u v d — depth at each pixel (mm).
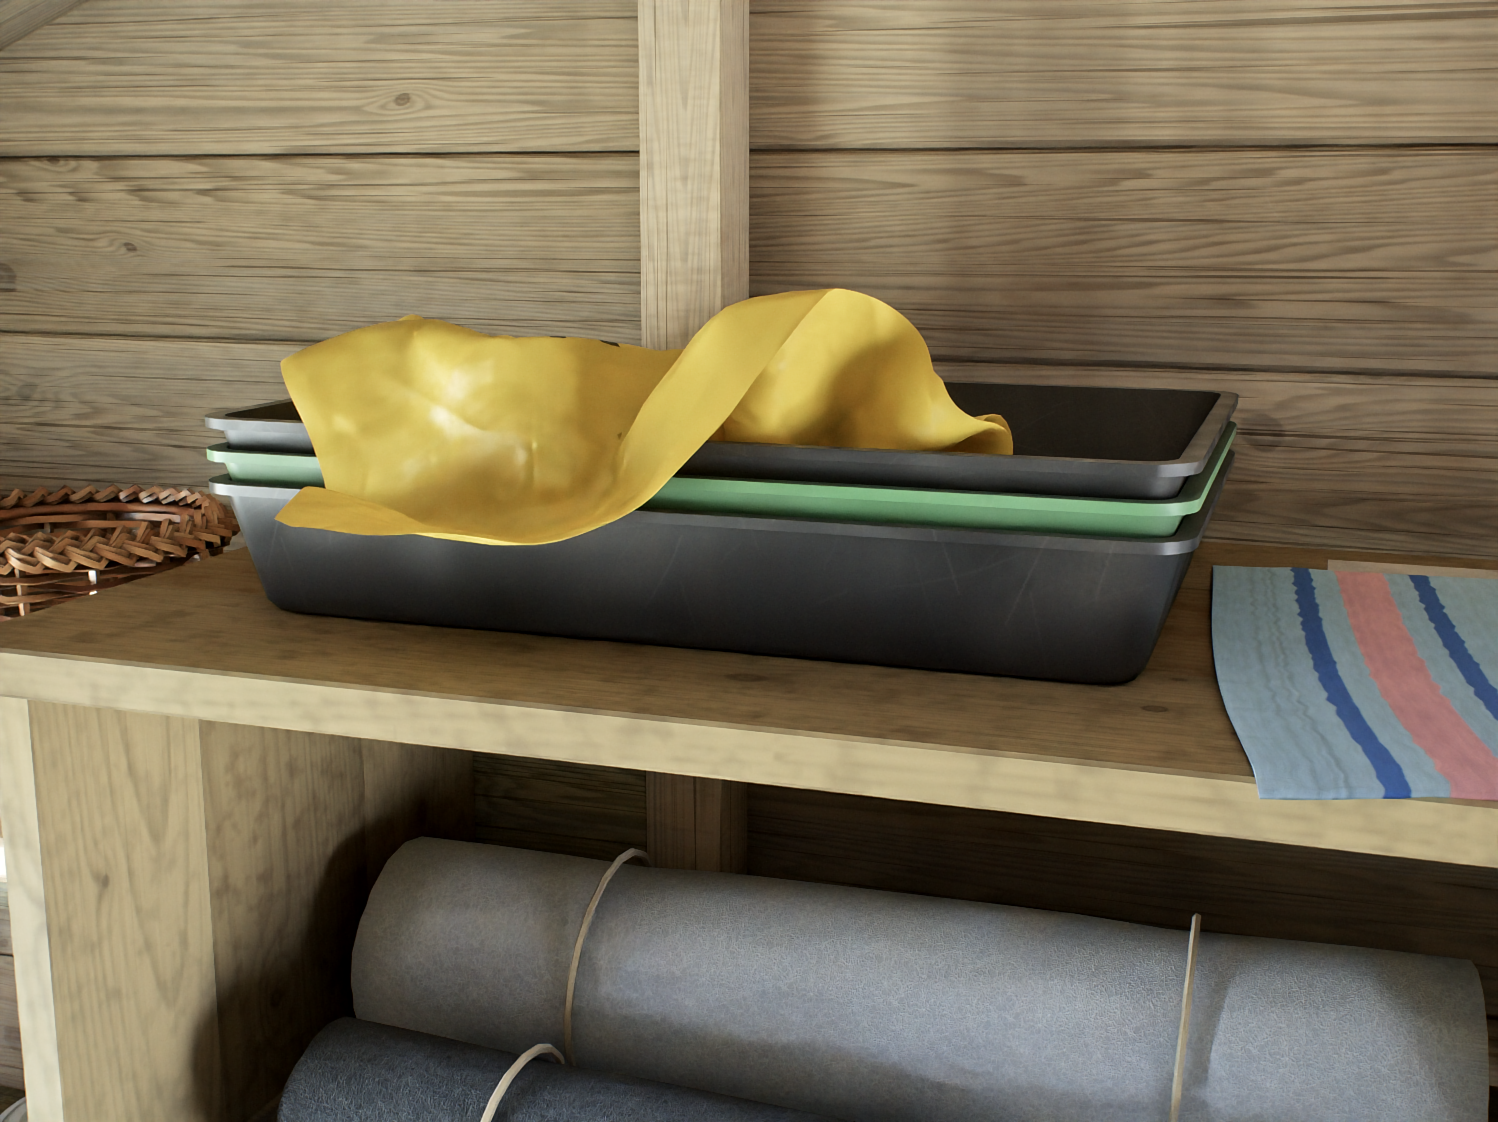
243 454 657
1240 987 721
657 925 789
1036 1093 726
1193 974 723
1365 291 838
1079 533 566
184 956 752
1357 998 708
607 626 638
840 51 898
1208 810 499
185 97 1030
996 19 869
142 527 859
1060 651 582
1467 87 806
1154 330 874
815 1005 754
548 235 971
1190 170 853
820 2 896
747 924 782
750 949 772
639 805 971
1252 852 909
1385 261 832
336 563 666
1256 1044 704
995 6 868
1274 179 841
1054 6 859
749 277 938
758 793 996
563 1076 704
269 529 670
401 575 659
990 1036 731
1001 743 525
